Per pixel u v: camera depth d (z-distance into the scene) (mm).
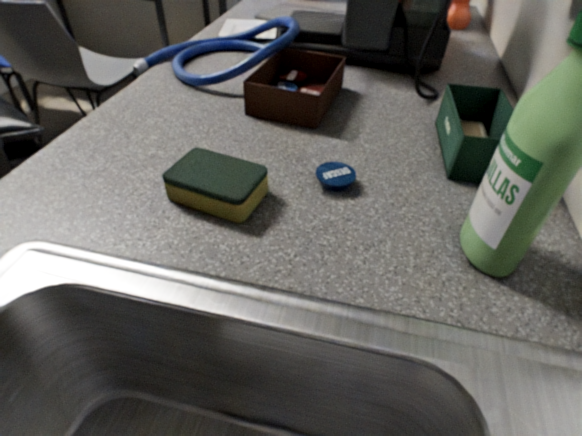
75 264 340
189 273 335
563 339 305
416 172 467
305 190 434
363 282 340
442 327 304
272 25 717
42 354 350
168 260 351
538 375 280
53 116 2351
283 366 331
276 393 362
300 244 371
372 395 327
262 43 785
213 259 353
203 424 407
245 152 486
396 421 340
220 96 600
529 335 306
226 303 316
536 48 601
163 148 487
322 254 363
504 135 307
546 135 261
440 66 682
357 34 671
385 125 551
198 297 319
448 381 279
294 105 522
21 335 327
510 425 253
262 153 486
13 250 348
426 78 681
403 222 400
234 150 489
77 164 455
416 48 668
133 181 435
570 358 289
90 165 454
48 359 357
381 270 351
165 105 572
